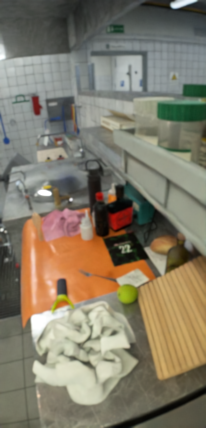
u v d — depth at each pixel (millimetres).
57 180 1559
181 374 520
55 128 3982
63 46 2453
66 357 533
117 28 3394
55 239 1059
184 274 685
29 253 979
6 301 1923
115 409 462
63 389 510
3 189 3842
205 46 3929
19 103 3526
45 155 2494
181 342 539
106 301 743
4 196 3588
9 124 3710
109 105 1604
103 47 3506
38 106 3637
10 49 2304
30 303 749
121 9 1037
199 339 521
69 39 2397
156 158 302
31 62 3323
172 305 637
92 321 622
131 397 484
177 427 407
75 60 2372
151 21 3459
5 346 1454
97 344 563
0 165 4013
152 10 3357
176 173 263
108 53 3572
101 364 513
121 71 5746
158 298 682
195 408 438
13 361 1360
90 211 1194
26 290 813
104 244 1005
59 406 473
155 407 458
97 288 793
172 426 410
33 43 2343
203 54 4009
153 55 3790
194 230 270
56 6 1874
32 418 1055
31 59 3299
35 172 1746
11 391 1189
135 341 608
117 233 1069
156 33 3592
